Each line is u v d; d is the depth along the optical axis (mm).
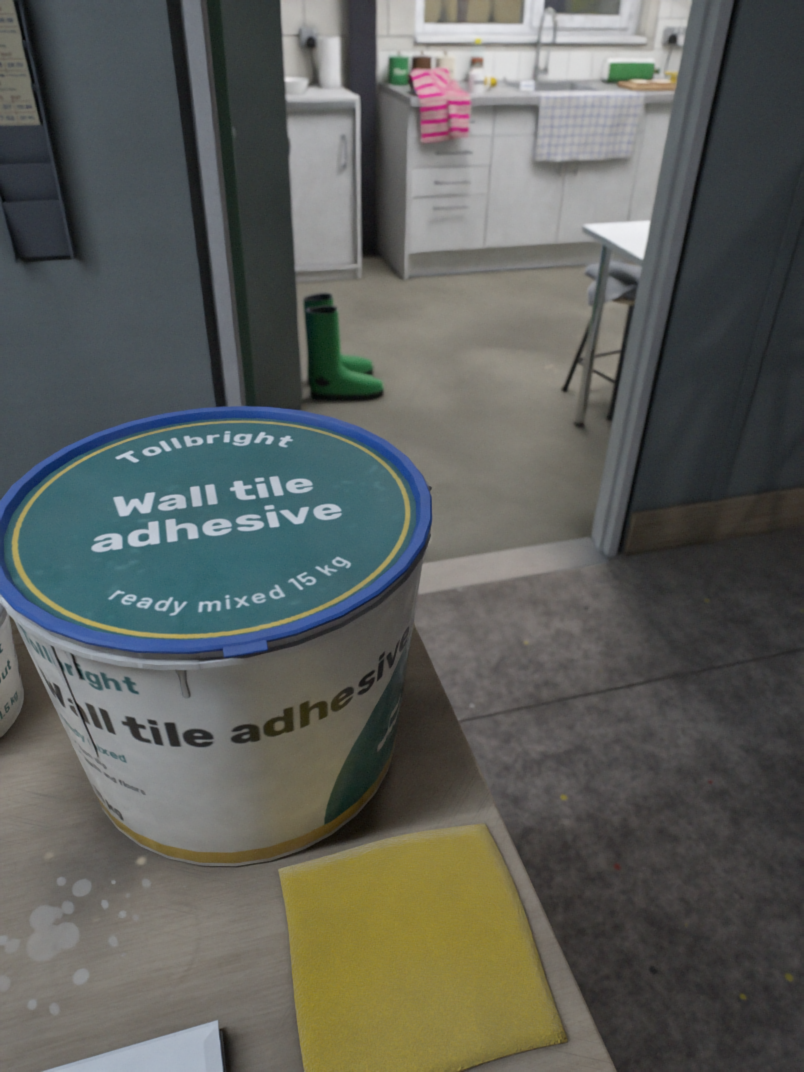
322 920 557
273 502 572
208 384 1792
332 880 581
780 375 2242
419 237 4415
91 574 501
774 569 2408
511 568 2377
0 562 500
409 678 753
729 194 1893
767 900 1546
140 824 576
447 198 4340
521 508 2643
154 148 1509
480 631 2153
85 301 1623
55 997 515
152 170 1528
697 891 1557
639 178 4583
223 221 1636
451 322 4010
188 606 478
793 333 2174
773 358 2202
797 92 1802
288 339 3012
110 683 469
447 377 3472
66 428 1756
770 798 1737
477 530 2534
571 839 1644
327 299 3243
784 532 2569
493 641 2122
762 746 1854
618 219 4685
